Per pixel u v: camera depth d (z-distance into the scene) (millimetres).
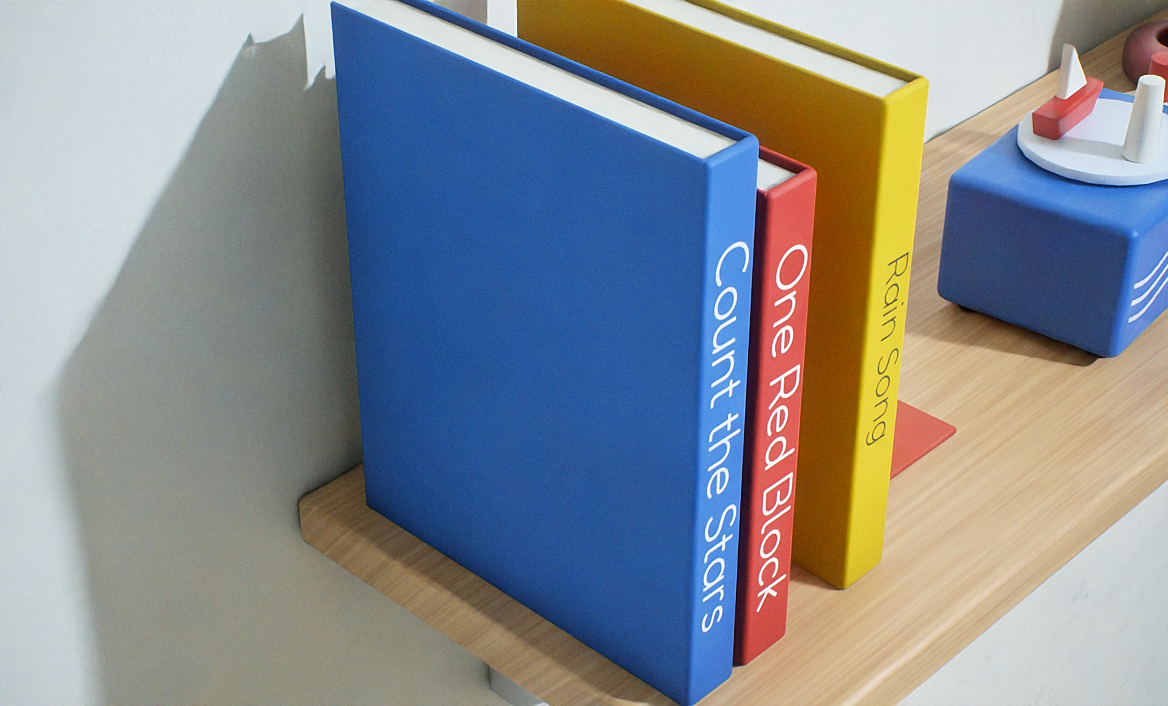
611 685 647
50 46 583
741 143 544
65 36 586
